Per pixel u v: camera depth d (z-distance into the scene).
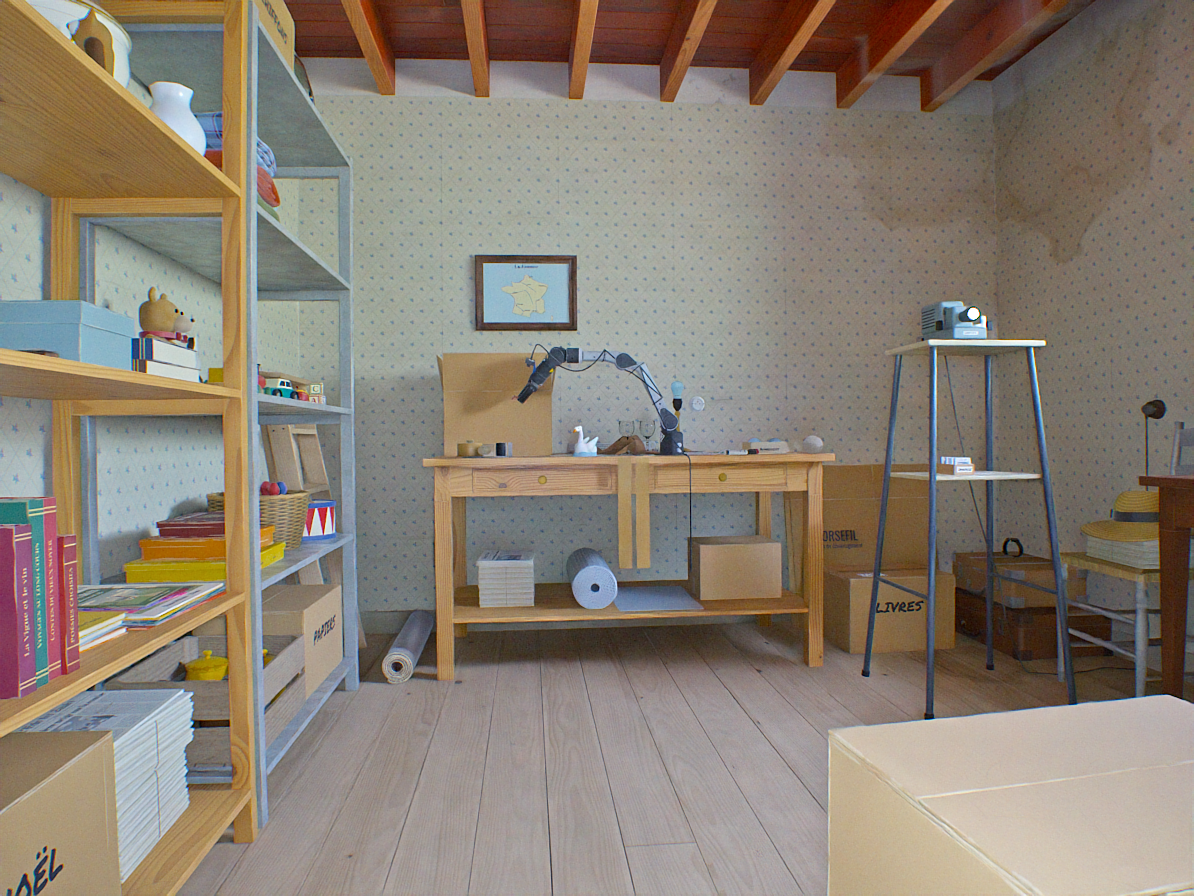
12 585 0.925
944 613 3.086
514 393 3.032
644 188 3.559
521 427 3.035
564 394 3.533
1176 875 0.470
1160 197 2.701
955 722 0.748
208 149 1.855
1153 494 2.378
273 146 2.439
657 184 3.564
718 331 3.592
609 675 2.815
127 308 1.941
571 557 3.333
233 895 1.433
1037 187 3.387
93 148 1.322
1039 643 2.884
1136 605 2.239
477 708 2.477
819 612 2.885
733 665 2.918
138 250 1.997
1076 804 0.571
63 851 1.020
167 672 2.003
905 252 3.668
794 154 3.619
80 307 1.155
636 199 3.556
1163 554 2.139
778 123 3.611
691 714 2.404
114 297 1.877
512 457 2.794
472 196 3.492
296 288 2.599
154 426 2.083
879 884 0.645
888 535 3.573
